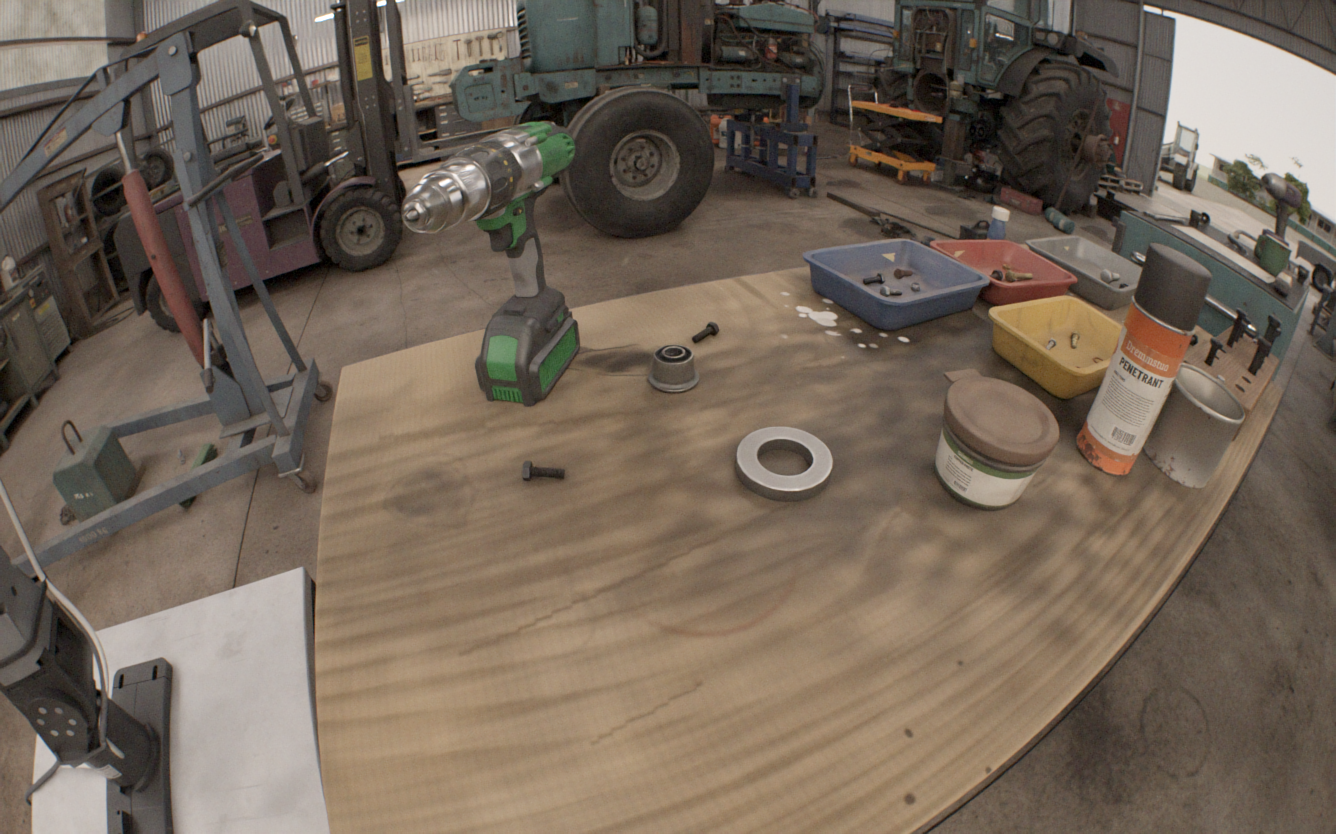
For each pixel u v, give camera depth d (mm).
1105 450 380
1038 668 258
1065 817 746
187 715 267
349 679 267
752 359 534
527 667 283
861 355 540
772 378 507
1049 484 382
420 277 3082
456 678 275
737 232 3490
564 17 3001
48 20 1650
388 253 3266
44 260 2737
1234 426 312
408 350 572
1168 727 826
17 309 1955
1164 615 1090
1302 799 437
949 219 4042
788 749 242
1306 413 1842
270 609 358
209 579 1282
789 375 511
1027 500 370
